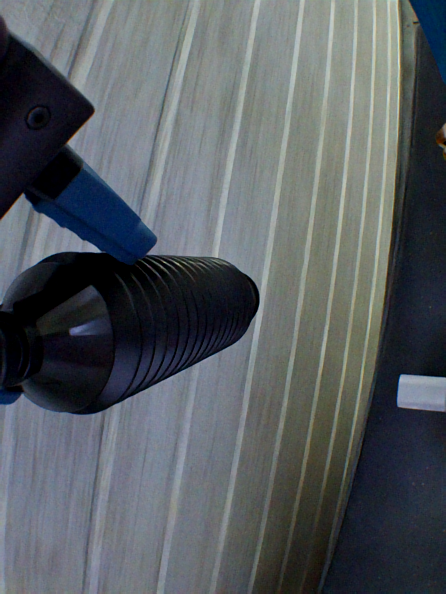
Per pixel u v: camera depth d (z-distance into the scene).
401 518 0.399
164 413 0.429
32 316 0.107
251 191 0.519
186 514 0.465
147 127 0.386
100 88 0.341
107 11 0.336
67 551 0.342
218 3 0.446
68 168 0.090
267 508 0.608
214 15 0.443
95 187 0.100
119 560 0.390
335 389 0.758
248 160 0.510
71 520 0.346
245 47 0.491
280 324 0.591
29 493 0.314
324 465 0.753
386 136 0.913
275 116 0.550
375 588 0.395
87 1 0.318
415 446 0.407
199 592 0.494
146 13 0.369
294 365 0.631
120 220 0.113
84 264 0.125
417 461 0.403
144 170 0.388
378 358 0.462
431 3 0.282
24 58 0.062
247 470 0.555
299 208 0.612
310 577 0.769
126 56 0.358
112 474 0.381
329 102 0.674
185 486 0.461
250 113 0.507
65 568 0.340
